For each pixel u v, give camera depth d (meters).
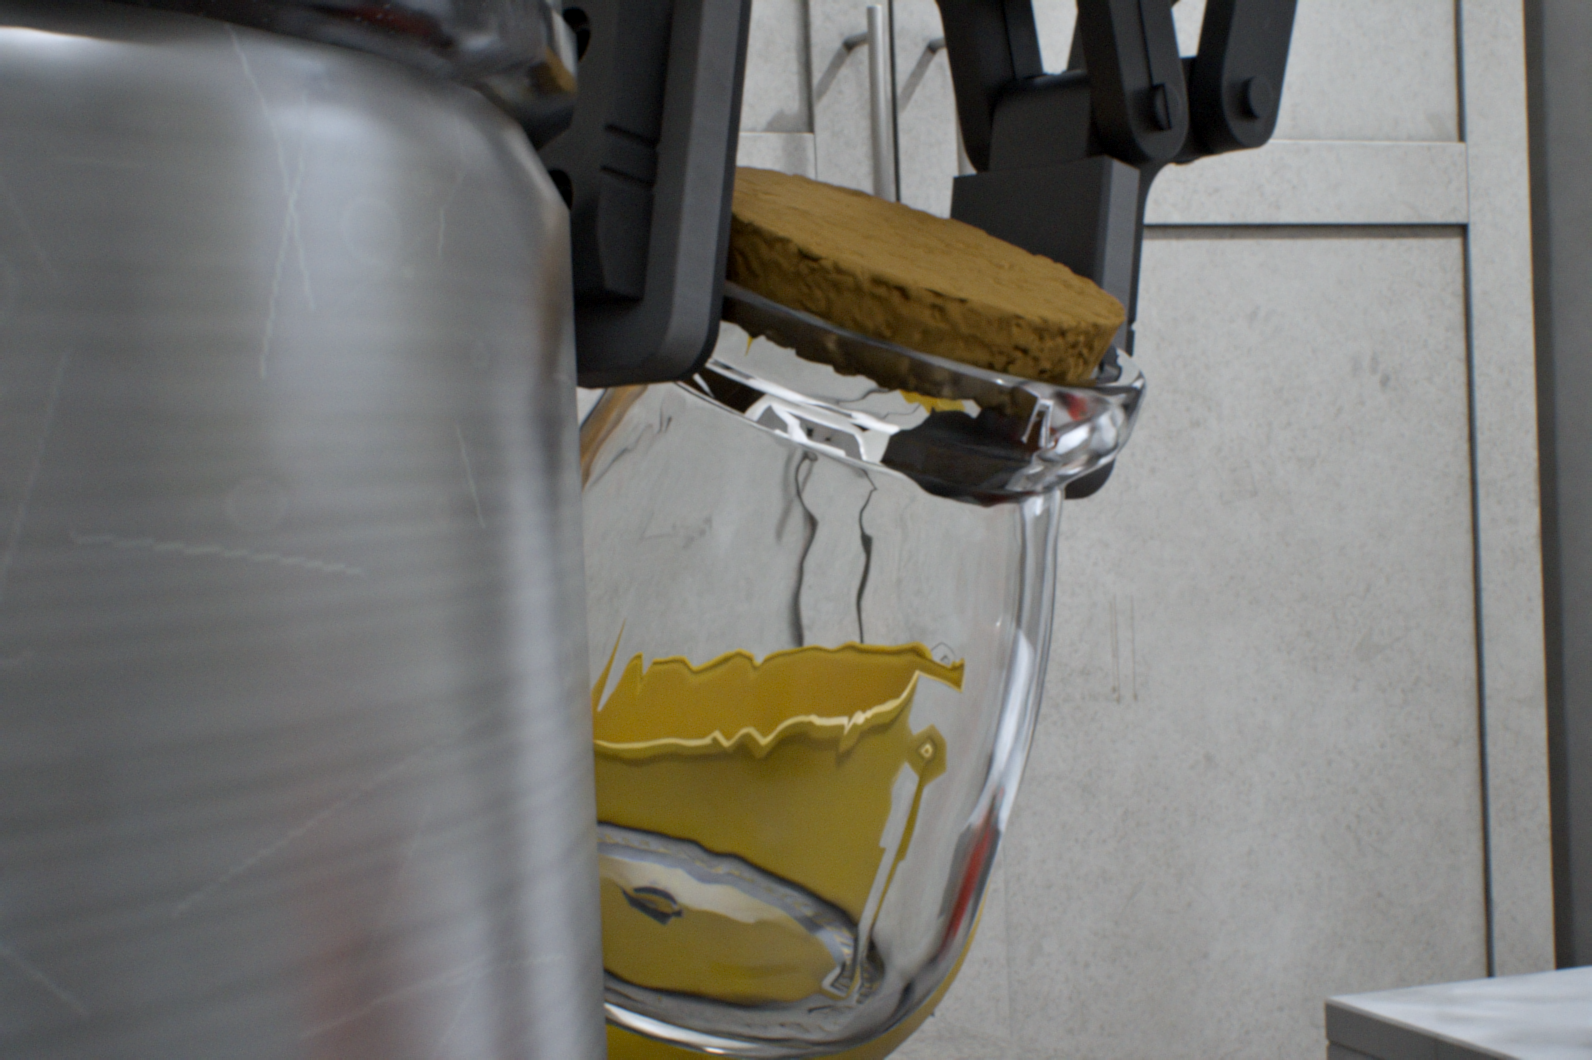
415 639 0.161
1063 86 0.336
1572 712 2.516
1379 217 2.342
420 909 0.161
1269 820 2.308
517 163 0.183
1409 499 2.369
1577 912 2.524
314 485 0.152
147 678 0.140
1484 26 2.390
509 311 0.178
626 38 0.279
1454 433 2.390
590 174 0.277
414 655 0.161
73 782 0.136
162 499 0.141
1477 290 2.391
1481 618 2.399
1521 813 2.420
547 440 0.187
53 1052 0.135
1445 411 2.386
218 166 0.145
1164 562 2.258
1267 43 0.351
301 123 0.152
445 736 0.164
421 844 0.162
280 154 0.150
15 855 0.133
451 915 0.164
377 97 0.162
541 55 0.183
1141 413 2.246
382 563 0.158
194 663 0.143
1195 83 0.346
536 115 0.203
